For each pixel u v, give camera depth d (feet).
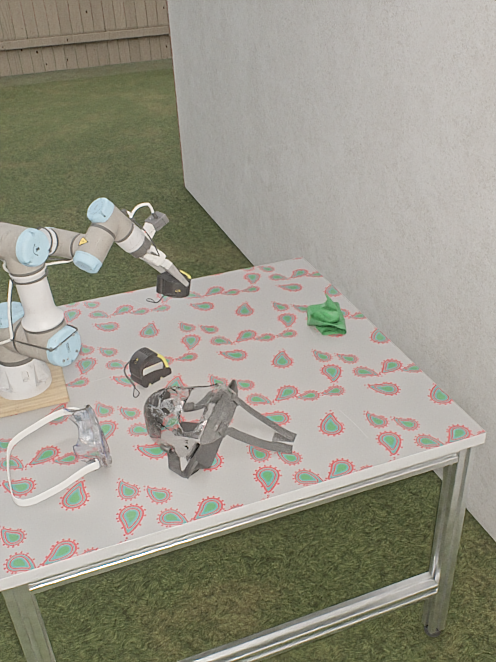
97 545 4.033
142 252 5.387
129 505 4.298
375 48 6.932
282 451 4.639
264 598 6.357
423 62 6.217
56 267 12.663
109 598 6.430
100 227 5.054
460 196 6.128
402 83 6.609
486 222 5.861
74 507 4.303
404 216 7.104
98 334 6.092
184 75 14.036
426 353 7.284
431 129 6.324
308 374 5.427
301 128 9.085
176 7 13.504
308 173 9.187
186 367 5.586
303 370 5.477
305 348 5.751
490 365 6.251
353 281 8.594
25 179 17.117
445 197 6.347
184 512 4.227
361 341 5.806
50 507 4.312
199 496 4.338
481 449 6.689
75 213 14.969
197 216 14.512
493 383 6.268
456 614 6.127
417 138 6.571
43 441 4.865
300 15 8.383
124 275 12.256
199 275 12.126
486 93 5.508
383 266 7.768
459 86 5.809
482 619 6.073
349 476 4.466
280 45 9.146
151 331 6.096
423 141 6.487
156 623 6.181
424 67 6.219
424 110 6.363
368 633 6.004
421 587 5.532
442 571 5.472
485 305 6.127
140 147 19.078
